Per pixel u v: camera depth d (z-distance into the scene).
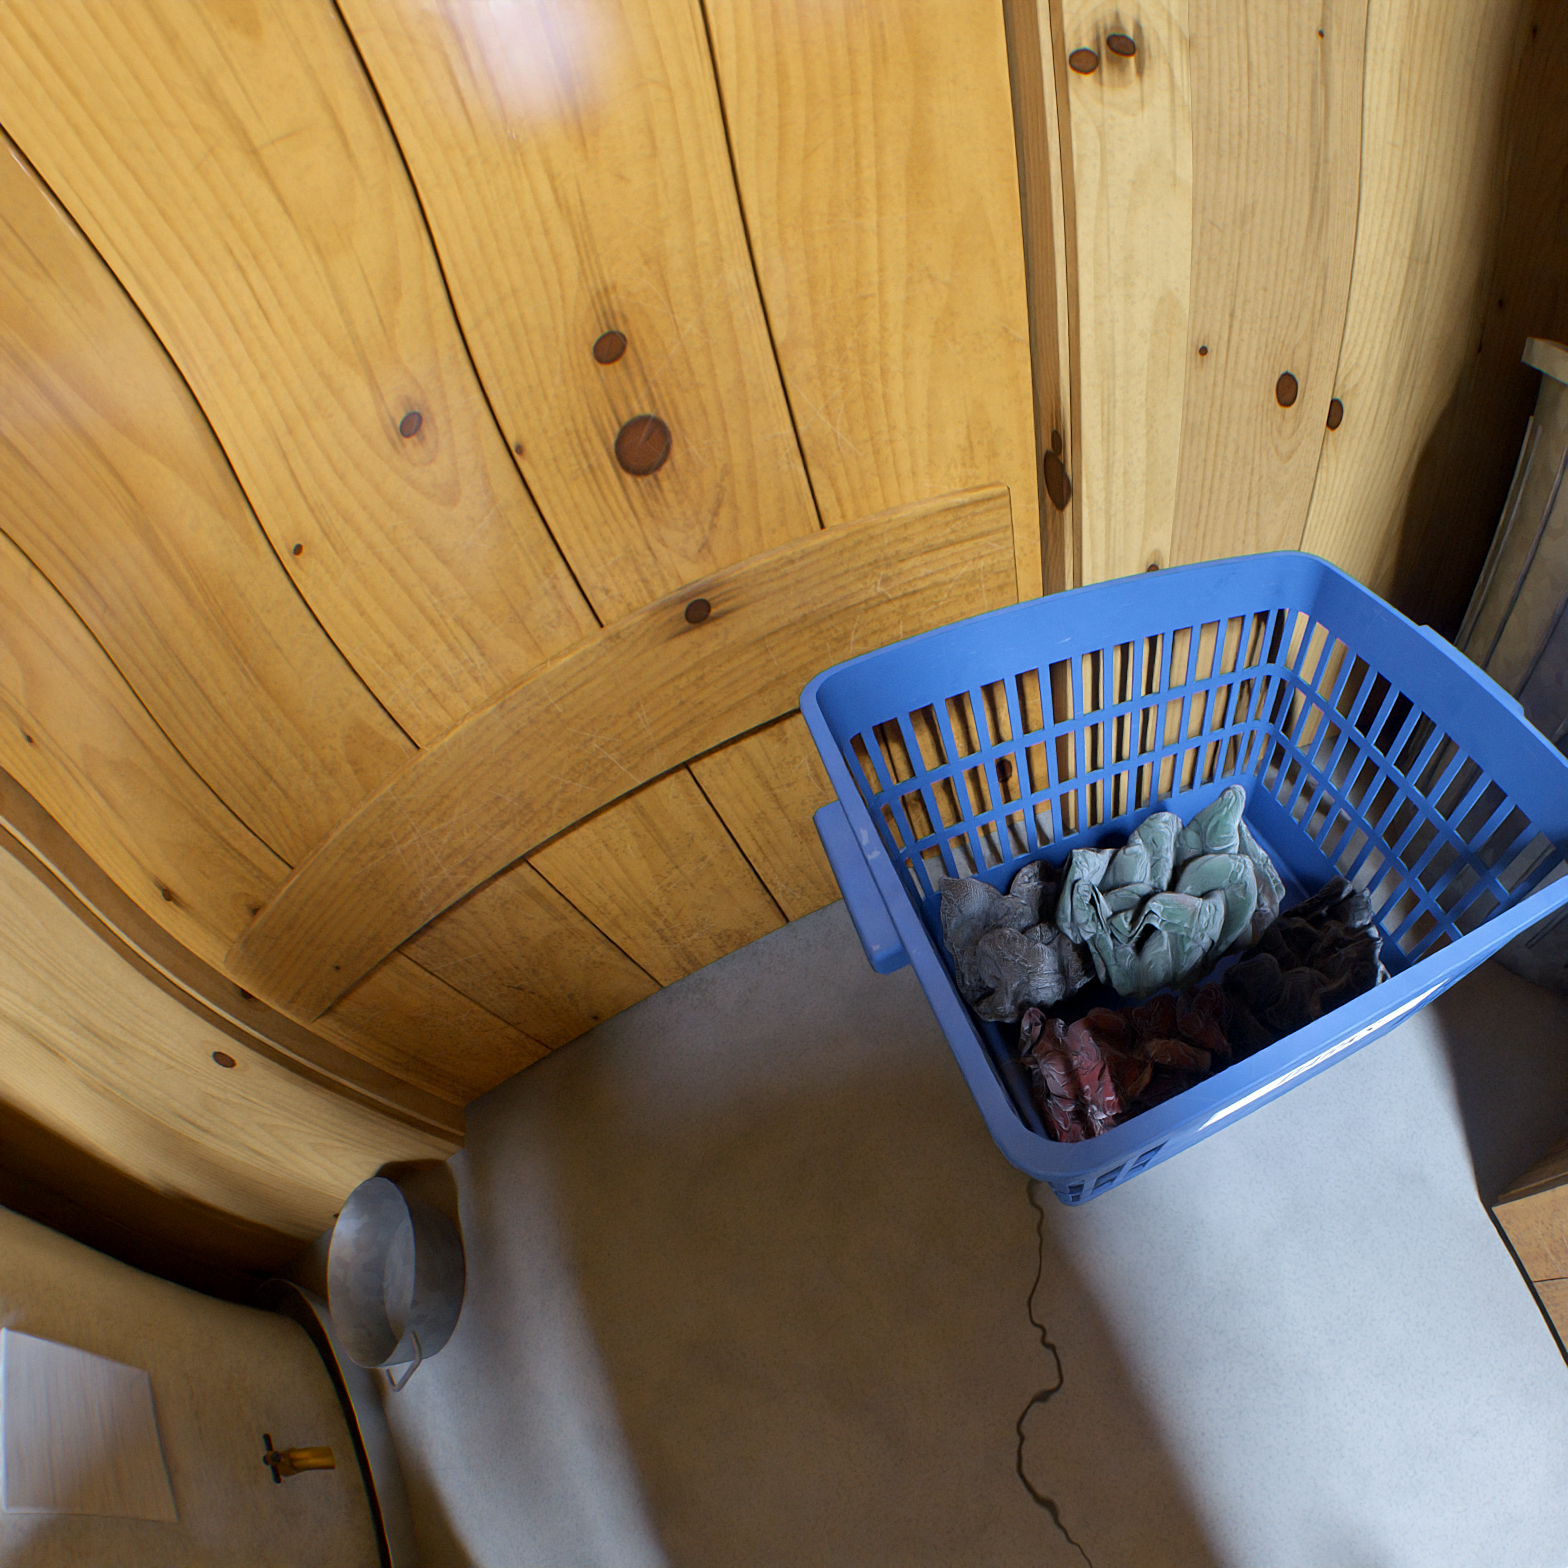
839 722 0.377
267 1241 0.439
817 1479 0.434
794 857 0.555
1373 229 0.147
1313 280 0.202
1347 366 0.275
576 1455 0.435
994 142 0.096
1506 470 0.386
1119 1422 0.446
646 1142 0.552
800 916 0.626
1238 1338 0.466
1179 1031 0.487
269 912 0.246
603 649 0.296
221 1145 0.306
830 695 0.358
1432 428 0.336
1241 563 0.394
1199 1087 0.236
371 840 0.282
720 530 0.284
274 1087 0.320
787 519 0.299
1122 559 0.383
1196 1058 0.461
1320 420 0.321
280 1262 0.482
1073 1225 0.509
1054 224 0.156
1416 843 0.609
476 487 0.172
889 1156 0.538
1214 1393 0.451
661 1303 0.492
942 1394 0.460
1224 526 0.397
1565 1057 0.539
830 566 0.328
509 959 0.461
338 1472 0.328
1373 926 0.514
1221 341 0.250
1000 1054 0.567
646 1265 0.506
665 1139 0.552
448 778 0.293
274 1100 0.327
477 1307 0.487
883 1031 0.584
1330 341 0.254
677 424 0.213
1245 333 0.246
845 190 0.112
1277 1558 0.394
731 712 0.384
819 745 0.322
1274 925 0.524
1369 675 0.419
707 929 0.572
